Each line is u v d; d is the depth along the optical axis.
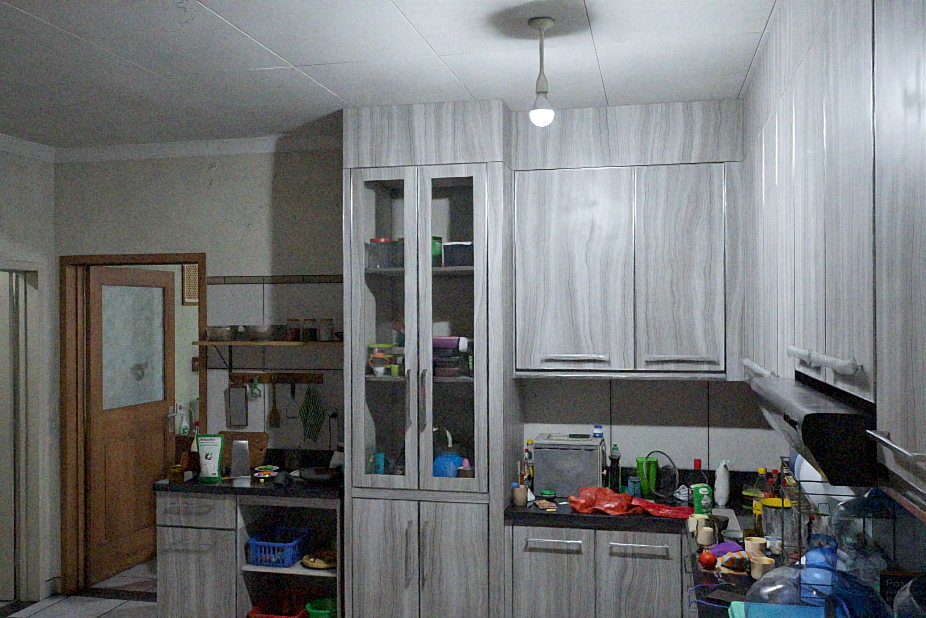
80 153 5.159
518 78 3.652
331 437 4.838
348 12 2.839
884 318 1.539
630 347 4.123
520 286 4.242
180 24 2.949
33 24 2.942
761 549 3.140
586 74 3.596
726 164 4.024
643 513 3.915
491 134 4.001
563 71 3.549
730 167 4.020
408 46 3.207
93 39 3.106
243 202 4.958
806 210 2.325
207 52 3.267
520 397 4.486
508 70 3.530
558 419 4.551
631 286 4.122
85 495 5.516
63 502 5.218
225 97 3.953
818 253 2.157
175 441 6.468
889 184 1.502
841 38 1.881
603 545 3.893
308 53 3.288
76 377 5.300
